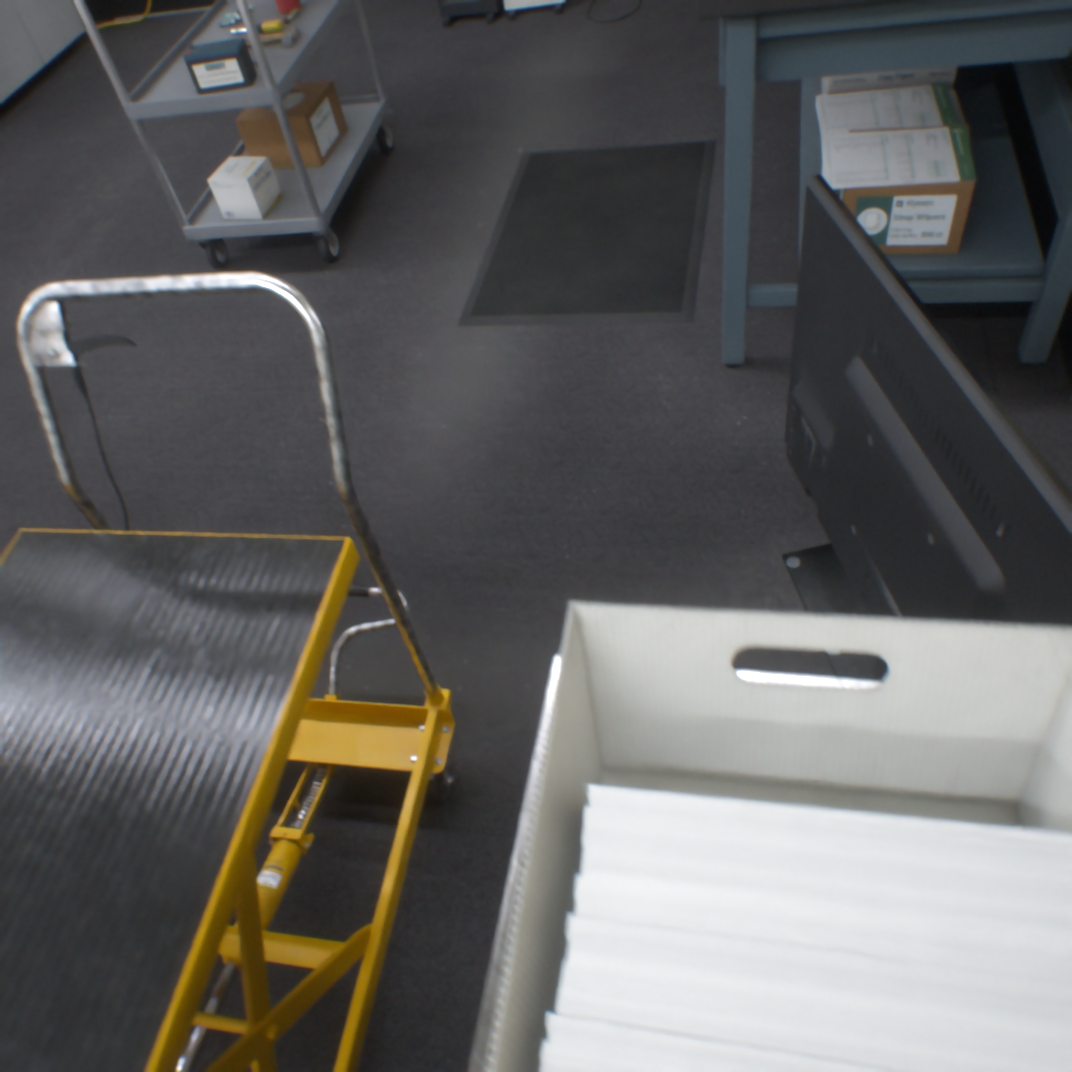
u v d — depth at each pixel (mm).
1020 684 517
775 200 2488
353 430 2166
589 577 1757
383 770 1564
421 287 2513
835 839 458
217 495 2100
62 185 3370
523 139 2973
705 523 1794
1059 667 507
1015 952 413
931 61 1571
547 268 2449
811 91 2380
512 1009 434
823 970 420
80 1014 743
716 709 575
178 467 2190
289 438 2188
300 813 1441
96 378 2500
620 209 2577
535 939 471
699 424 1976
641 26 3392
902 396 1241
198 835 829
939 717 539
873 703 546
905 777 565
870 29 1553
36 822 868
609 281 2361
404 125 3196
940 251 1846
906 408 1237
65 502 2179
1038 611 1014
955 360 1098
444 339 2338
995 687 522
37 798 885
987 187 1970
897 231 1835
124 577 1062
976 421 1059
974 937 420
